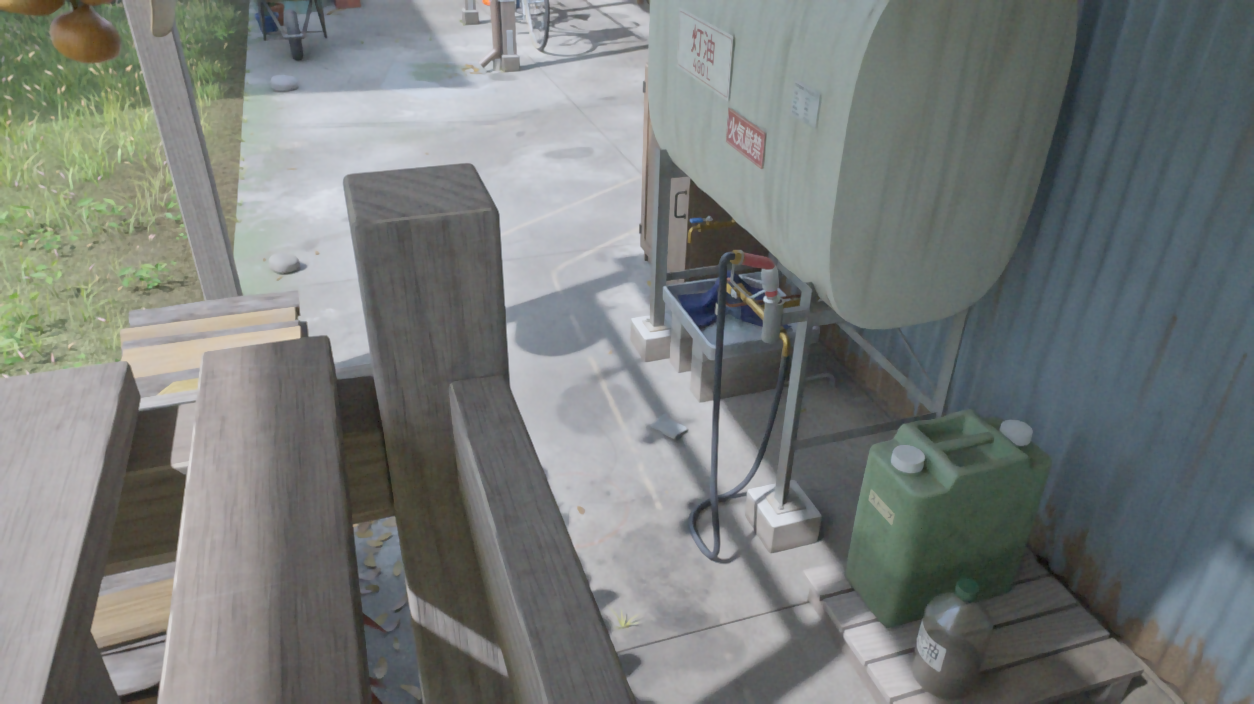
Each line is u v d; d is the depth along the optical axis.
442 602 0.355
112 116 5.029
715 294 2.809
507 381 0.305
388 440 0.309
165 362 1.610
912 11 1.615
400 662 1.972
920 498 1.746
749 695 1.914
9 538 0.238
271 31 6.861
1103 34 1.835
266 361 0.313
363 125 5.102
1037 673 1.852
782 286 3.358
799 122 1.857
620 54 6.593
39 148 4.699
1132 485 1.957
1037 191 2.070
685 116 2.438
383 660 1.972
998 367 2.294
